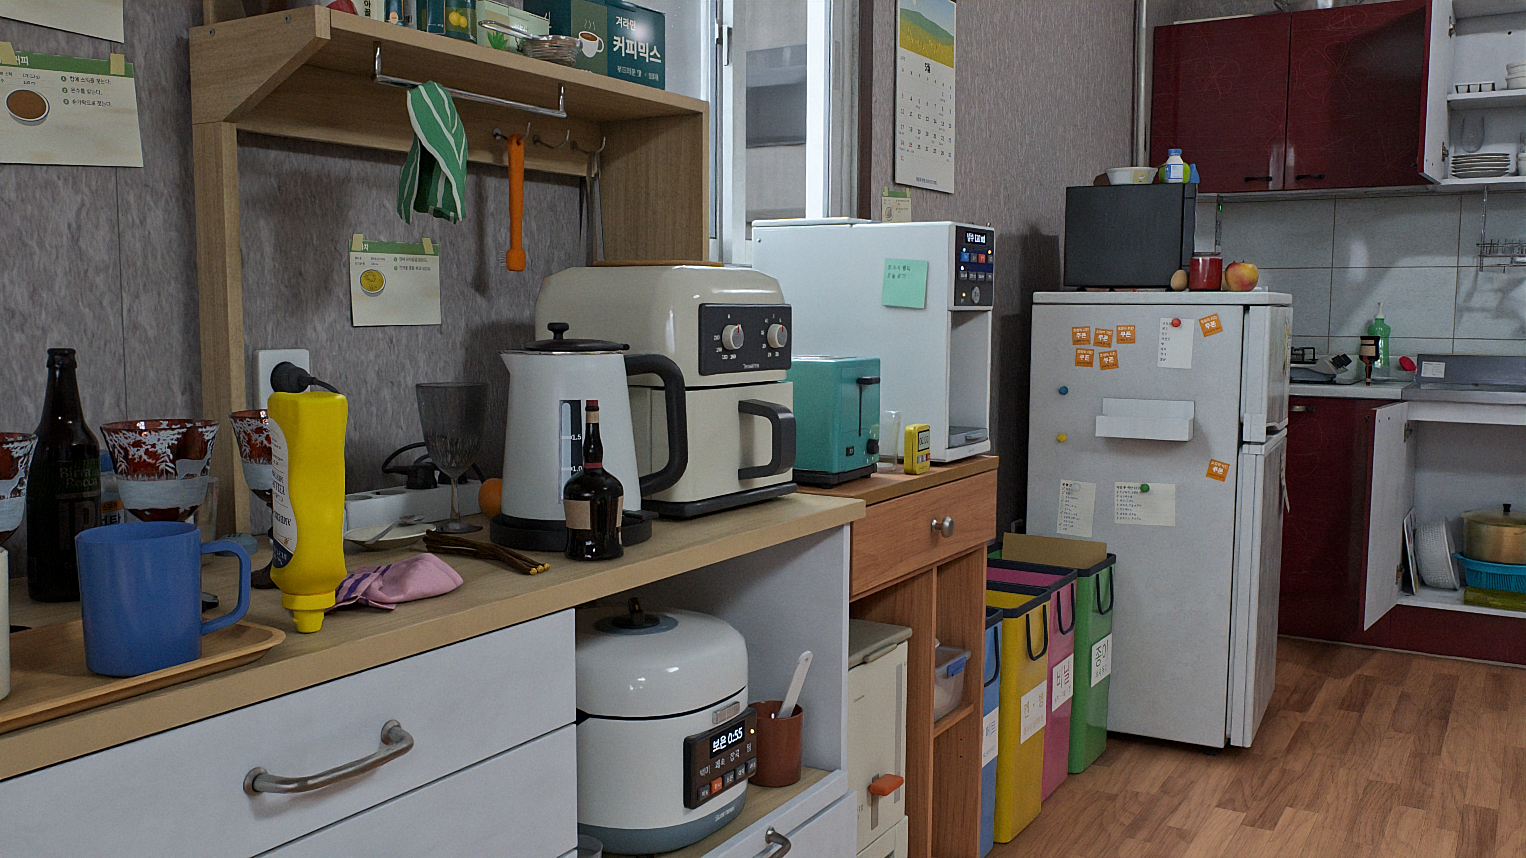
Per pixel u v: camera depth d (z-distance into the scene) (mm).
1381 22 4132
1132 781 2993
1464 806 2845
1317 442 4157
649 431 1542
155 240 1336
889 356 2108
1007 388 3486
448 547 1337
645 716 1443
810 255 2171
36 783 786
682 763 1464
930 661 2103
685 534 1461
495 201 1763
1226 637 3101
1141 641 3199
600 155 1894
